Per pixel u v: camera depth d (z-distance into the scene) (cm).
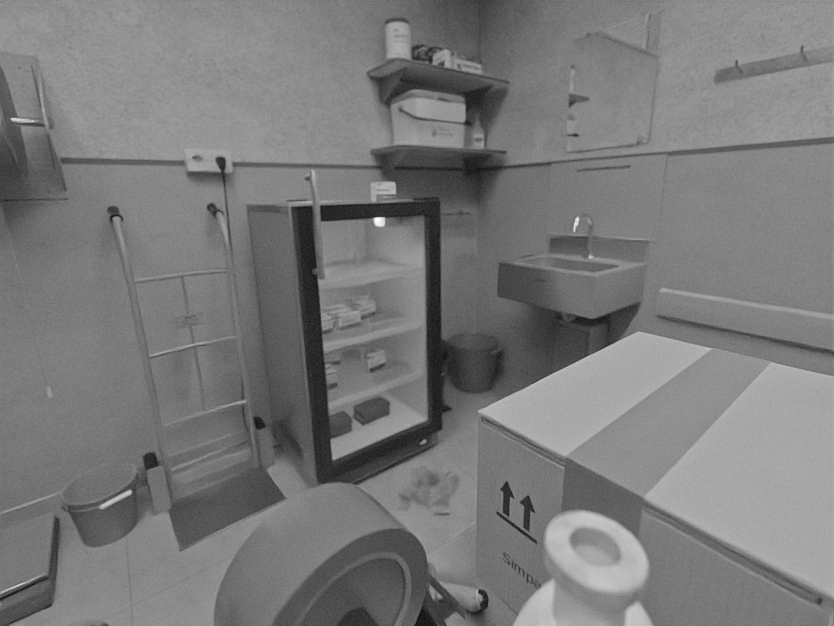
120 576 132.0
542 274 177.6
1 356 139.5
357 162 205.4
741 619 19.8
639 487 23.3
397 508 157.9
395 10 202.8
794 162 139.2
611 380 36.5
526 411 31.7
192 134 161.0
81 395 154.9
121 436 165.3
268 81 174.0
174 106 155.9
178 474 180.3
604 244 195.3
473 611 32.2
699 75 156.4
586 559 16.5
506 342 259.3
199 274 155.5
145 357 147.2
